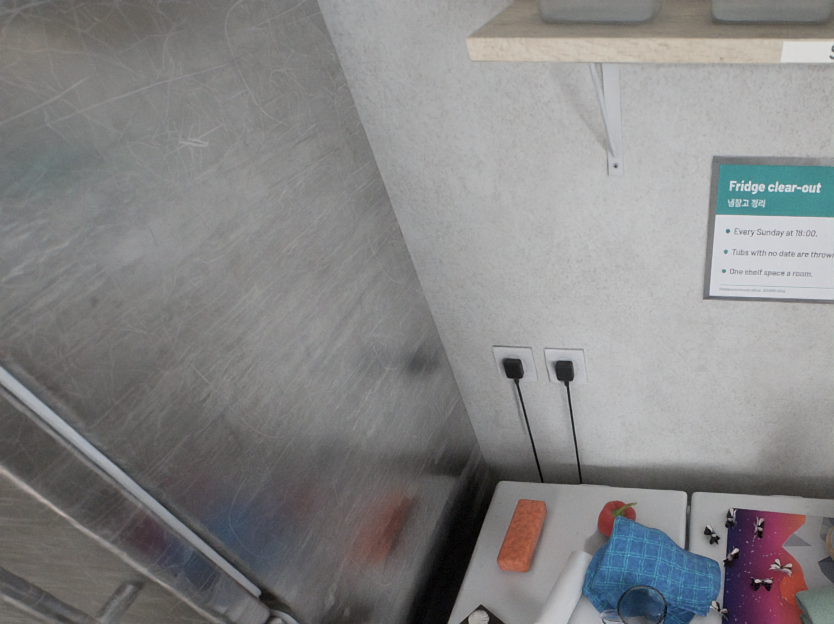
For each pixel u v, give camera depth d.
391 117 0.802
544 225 0.907
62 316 0.411
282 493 0.648
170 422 0.502
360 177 0.759
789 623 1.010
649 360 1.104
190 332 0.517
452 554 1.142
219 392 0.553
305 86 0.645
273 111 0.600
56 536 0.451
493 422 1.280
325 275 0.700
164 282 0.489
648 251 0.927
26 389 0.402
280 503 0.646
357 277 0.766
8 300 0.378
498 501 1.211
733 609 1.030
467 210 0.899
